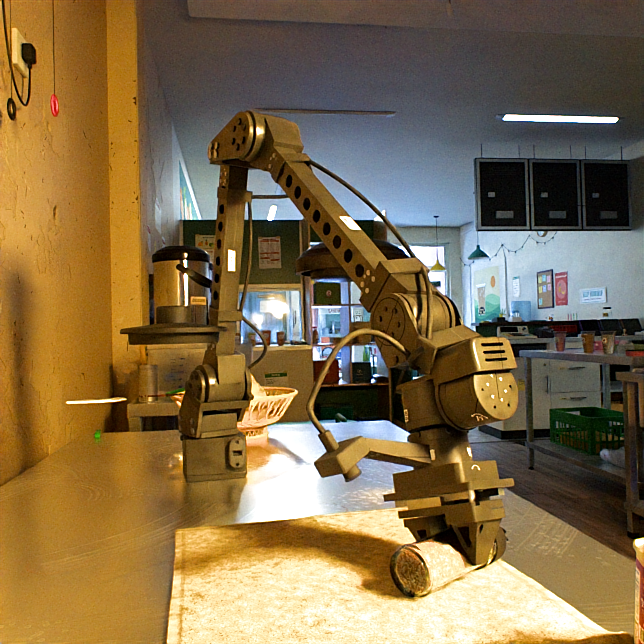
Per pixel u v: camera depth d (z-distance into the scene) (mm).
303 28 3729
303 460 1115
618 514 3336
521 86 4713
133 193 2552
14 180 1432
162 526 750
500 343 559
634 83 4709
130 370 2534
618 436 3953
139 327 772
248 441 1325
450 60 4225
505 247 9329
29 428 1502
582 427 4006
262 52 4035
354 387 5972
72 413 1895
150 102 3872
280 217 9821
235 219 946
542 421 5628
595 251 7005
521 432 5671
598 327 6113
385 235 5568
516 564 602
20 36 1459
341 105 5017
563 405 5660
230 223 943
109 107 2548
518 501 819
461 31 3816
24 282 1485
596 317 7013
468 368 535
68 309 1876
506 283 9322
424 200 8797
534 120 5498
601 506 3491
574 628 463
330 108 5078
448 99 4943
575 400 5677
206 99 4817
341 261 702
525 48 4071
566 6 3357
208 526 732
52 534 729
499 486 551
